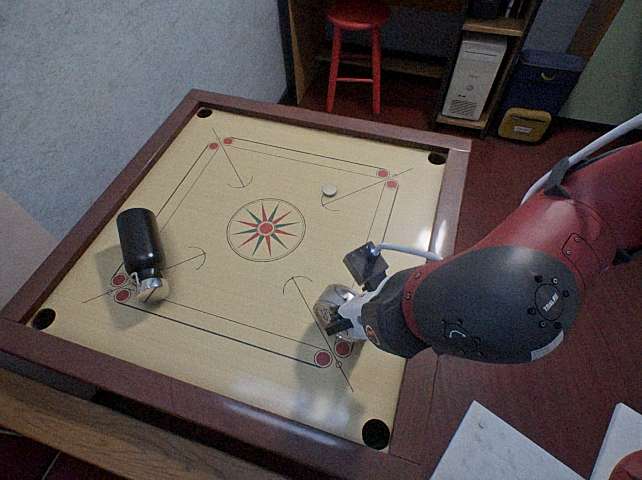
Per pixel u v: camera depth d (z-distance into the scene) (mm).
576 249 279
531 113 1660
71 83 800
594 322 1297
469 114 1755
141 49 960
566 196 304
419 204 829
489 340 265
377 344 386
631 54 1512
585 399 1160
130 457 598
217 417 578
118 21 875
